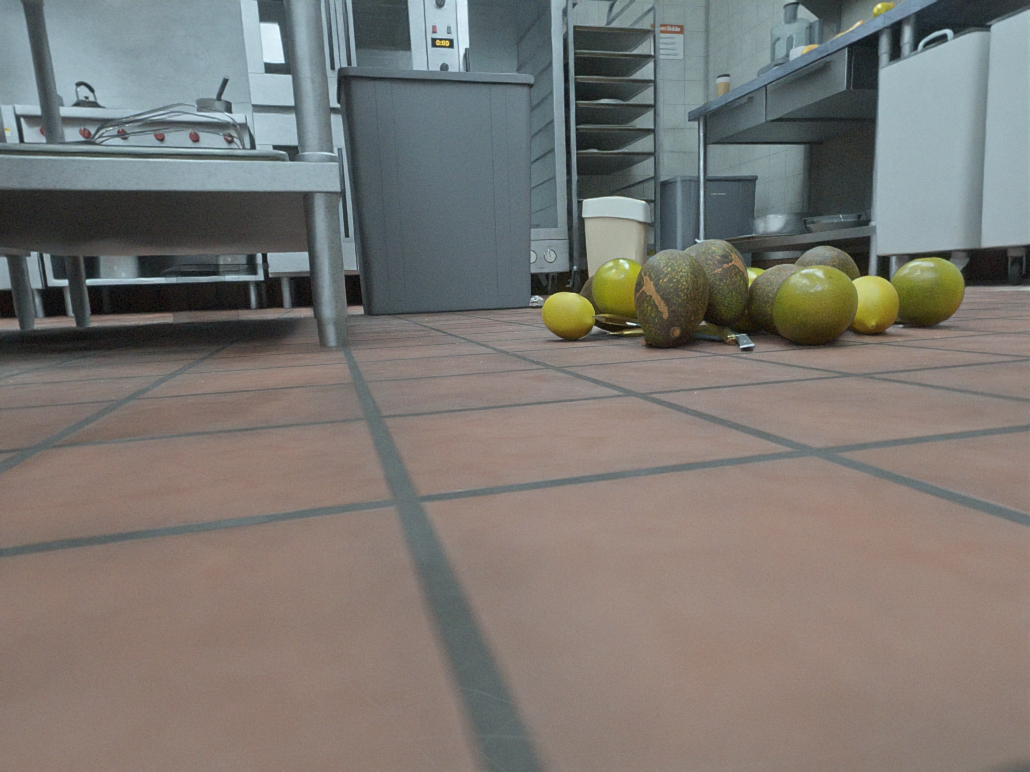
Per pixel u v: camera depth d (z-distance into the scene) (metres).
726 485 0.221
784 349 0.611
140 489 0.247
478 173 1.899
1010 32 1.850
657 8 3.716
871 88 2.554
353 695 0.115
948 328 0.745
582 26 3.632
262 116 3.132
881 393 0.375
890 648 0.124
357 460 0.274
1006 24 1.858
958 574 0.152
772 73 2.889
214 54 3.879
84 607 0.154
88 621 0.147
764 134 3.297
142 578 0.168
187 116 3.182
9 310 3.783
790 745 0.099
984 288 1.887
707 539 0.177
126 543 0.193
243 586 0.160
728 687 0.113
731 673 0.117
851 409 0.335
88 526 0.209
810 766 0.095
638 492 0.218
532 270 3.722
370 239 1.850
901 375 0.434
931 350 0.557
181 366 0.685
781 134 3.319
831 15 3.526
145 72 3.804
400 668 0.123
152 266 3.862
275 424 0.358
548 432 0.311
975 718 0.104
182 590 0.160
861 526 0.182
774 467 0.240
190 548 0.186
